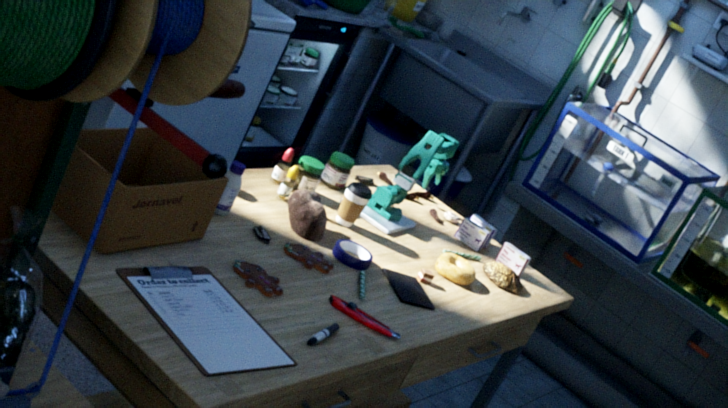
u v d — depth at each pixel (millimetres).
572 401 4373
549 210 4469
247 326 1974
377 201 2763
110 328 1801
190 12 1301
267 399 1835
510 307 2639
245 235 2333
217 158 1317
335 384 2083
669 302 4183
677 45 4684
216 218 2345
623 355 4920
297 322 2083
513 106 4814
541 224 4906
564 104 4922
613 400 4345
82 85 1231
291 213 2470
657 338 4818
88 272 1901
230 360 1843
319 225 2454
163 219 2072
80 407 1582
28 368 1609
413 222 2837
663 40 4672
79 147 2094
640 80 4747
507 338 2743
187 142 1350
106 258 1974
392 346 2170
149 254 2062
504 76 5184
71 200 2008
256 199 2540
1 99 1455
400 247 2672
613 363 4682
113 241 1985
